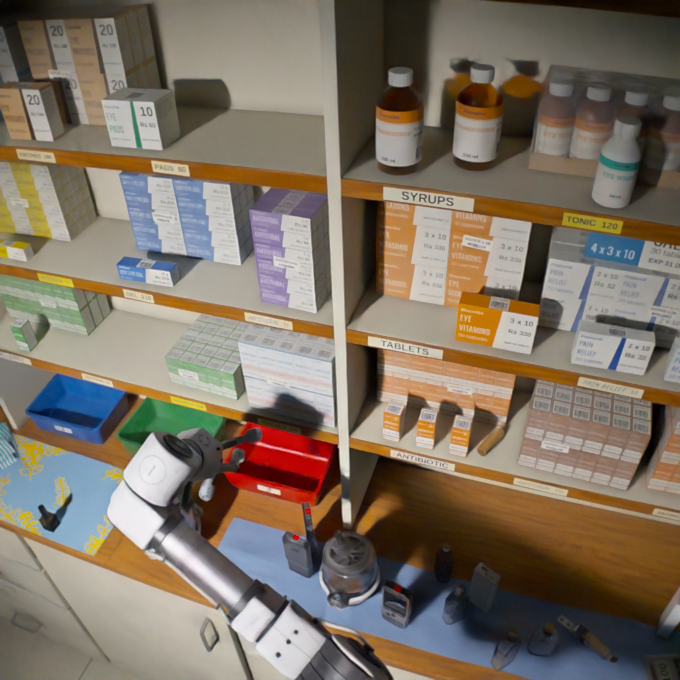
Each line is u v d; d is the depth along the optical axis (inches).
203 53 36.89
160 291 40.16
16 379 57.87
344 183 30.46
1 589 66.84
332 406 42.03
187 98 39.24
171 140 34.73
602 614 43.03
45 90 34.72
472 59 32.08
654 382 32.12
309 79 35.83
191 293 39.84
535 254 38.06
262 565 47.58
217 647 52.72
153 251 43.78
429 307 37.76
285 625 29.93
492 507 50.83
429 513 50.71
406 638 42.73
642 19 28.04
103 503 52.37
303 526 50.28
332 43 26.25
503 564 46.80
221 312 39.03
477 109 28.37
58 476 54.70
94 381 48.87
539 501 51.00
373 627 43.48
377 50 32.20
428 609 44.15
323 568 42.97
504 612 43.77
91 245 45.03
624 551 46.90
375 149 32.88
